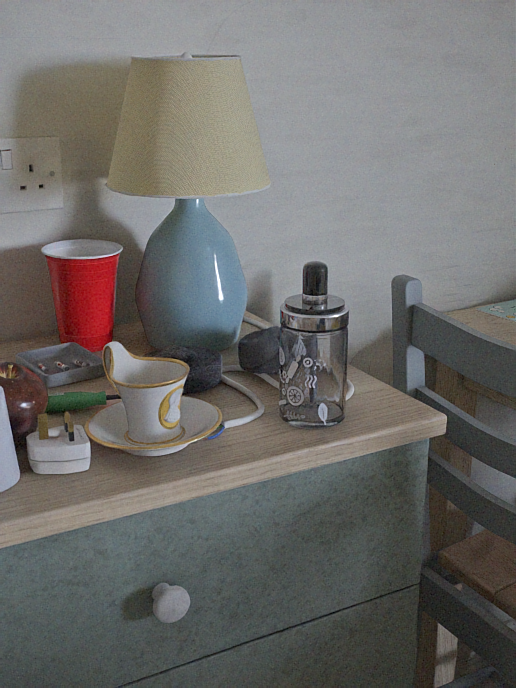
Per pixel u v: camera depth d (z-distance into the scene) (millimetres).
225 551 873
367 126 1347
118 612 833
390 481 952
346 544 946
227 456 859
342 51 1292
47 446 814
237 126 1037
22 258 1154
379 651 1015
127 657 852
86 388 1018
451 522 1541
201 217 1101
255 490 870
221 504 855
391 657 1027
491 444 1126
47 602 795
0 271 1145
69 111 1131
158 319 1103
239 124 1039
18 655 795
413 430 934
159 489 806
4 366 864
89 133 1151
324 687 989
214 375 1011
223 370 1062
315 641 963
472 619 1274
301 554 920
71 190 1160
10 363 850
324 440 893
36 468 821
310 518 913
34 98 1107
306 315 881
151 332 1125
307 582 935
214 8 1185
